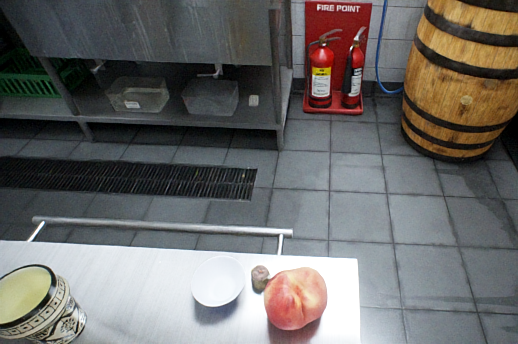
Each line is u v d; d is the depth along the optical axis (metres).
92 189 1.737
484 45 1.408
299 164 1.881
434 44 1.546
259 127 1.824
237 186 1.764
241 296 0.530
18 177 1.769
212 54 1.523
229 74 2.165
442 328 1.271
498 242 1.546
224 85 2.071
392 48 2.166
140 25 1.440
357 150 1.972
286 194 1.725
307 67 2.047
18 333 0.401
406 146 2.007
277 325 0.457
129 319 0.501
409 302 1.340
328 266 0.570
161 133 2.046
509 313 1.316
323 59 1.986
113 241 1.508
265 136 2.045
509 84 1.502
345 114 2.219
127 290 0.532
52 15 1.427
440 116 1.700
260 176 1.810
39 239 1.507
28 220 1.578
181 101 1.943
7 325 0.384
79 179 1.776
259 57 1.524
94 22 1.440
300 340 0.486
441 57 1.533
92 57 1.559
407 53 2.185
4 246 0.584
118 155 1.902
